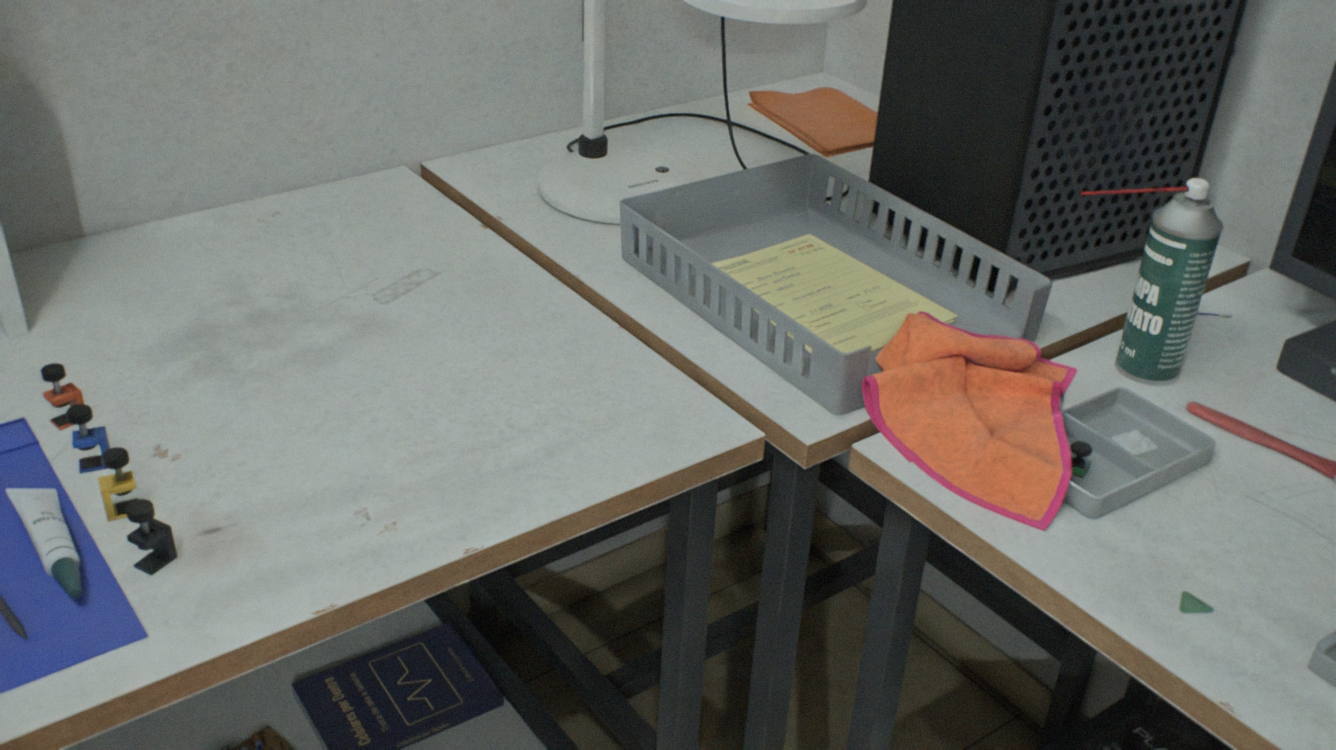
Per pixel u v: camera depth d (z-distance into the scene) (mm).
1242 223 1398
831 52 1830
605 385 1138
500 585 1781
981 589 1827
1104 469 1058
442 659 1636
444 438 1061
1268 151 1351
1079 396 1155
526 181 1493
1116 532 994
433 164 1522
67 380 1109
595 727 1838
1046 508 1005
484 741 1549
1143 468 1040
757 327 1226
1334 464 1068
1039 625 1759
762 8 1106
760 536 2211
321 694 1579
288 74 1384
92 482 993
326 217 1393
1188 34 1253
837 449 1104
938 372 1124
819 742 1833
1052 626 1758
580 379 1144
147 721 1553
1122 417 1124
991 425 1106
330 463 1026
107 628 860
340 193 1445
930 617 2002
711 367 1170
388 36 1433
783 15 1108
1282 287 1350
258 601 890
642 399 1121
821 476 2052
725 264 1328
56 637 851
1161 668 878
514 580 1791
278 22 1352
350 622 903
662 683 1257
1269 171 1356
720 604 2064
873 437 1088
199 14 1301
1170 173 1342
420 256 1327
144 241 1329
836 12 1123
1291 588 948
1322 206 1192
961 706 1902
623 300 1267
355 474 1015
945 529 1014
